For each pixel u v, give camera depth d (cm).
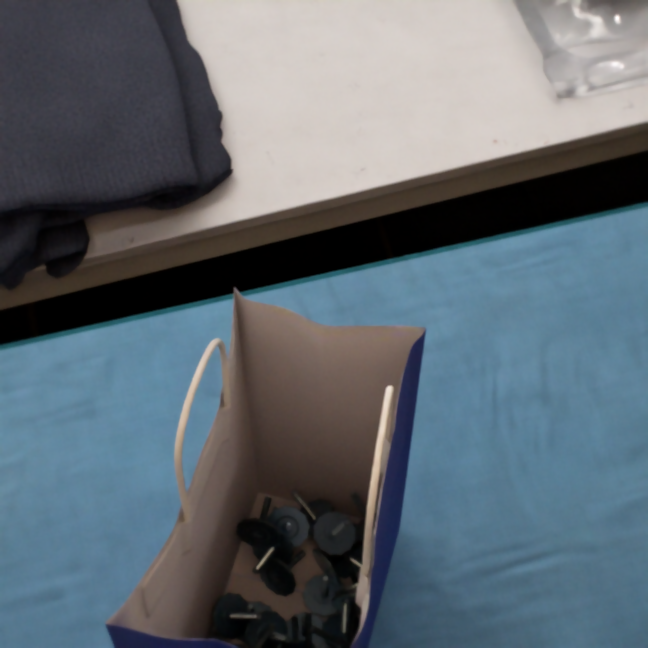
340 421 95.0
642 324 121.4
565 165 141.5
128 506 111.3
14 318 230.3
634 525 110.1
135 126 126.3
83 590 107.1
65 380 118.4
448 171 132.8
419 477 112.7
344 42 142.7
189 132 131.4
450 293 123.5
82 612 106.1
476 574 107.7
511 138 134.8
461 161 133.2
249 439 101.9
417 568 108.0
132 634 72.1
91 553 109.0
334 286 124.0
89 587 107.3
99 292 217.4
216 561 98.9
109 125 126.2
